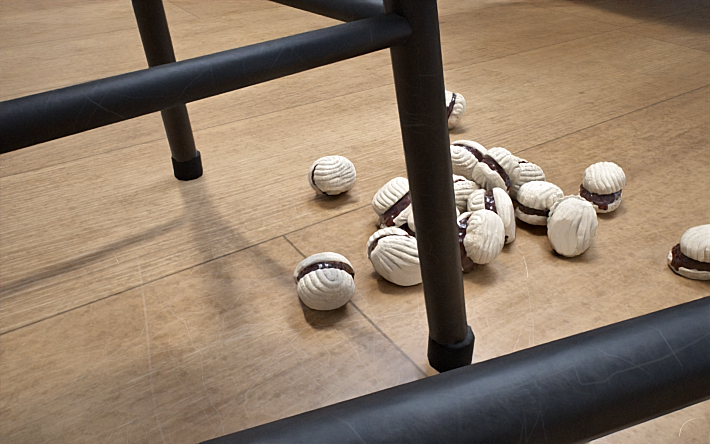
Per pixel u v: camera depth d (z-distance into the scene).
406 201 0.448
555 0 1.148
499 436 0.071
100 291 0.401
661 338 0.081
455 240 0.298
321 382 0.333
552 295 0.397
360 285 0.407
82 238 0.456
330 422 0.069
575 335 0.084
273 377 0.336
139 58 0.843
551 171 0.548
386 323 0.374
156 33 0.448
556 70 0.793
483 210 0.412
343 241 0.452
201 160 0.543
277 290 0.402
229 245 0.448
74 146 0.596
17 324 0.374
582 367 0.077
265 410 0.317
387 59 0.836
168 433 0.304
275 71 0.203
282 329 0.370
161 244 0.449
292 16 1.048
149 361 0.347
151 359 0.348
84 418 0.312
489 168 0.454
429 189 0.278
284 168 0.554
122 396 0.325
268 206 0.496
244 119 0.654
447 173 0.277
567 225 0.423
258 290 0.402
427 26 0.240
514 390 0.074
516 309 0.385
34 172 0.548
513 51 0.866
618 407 0.076
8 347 0.356
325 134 0.620
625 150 0.585
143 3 0.431
